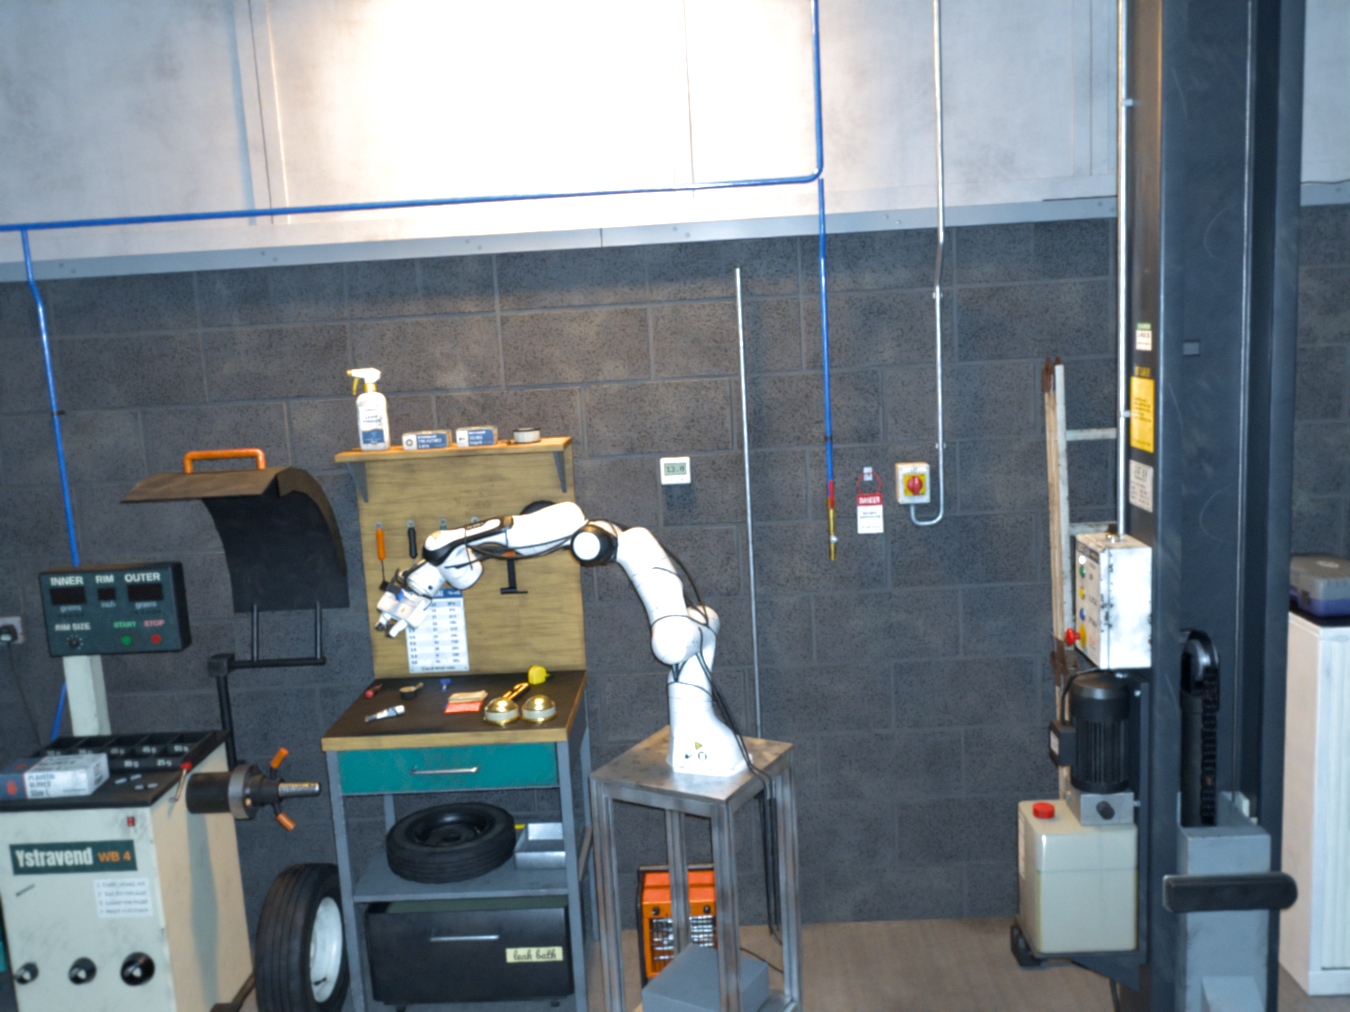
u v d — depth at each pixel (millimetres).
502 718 3255
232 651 3781
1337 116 3414
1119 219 2690
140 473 3695
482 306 3576
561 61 3461
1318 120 3417
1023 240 3493
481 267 3558
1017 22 3402
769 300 3547
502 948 3393
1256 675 2816
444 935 3393
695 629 2924
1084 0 3378
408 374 3618
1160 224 2518
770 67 3444
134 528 3726
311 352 3618
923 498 3554
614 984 3051
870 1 3406
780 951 3706
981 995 3413
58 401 3668
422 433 3506
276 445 3667
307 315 3600
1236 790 2942
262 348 3621
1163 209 2510
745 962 3196
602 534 2937
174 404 3661
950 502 3624
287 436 3661
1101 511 3614
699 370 3588
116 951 3172
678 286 3548
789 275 3531
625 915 3882
